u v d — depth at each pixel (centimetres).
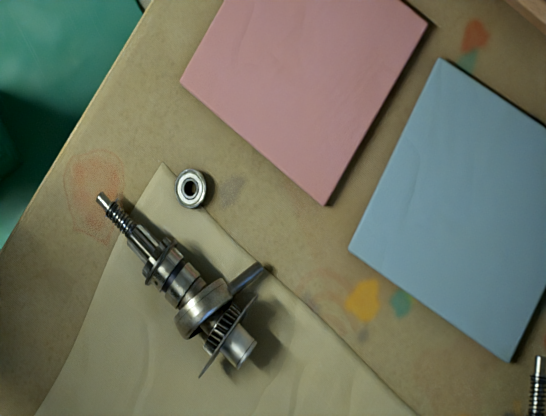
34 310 94.3
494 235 90.2
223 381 92.7
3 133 177.5
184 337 90.1
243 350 89.3
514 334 89.9
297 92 91.9
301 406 92.1
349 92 91.5
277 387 92.3
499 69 91.5
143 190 93.8
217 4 93.6
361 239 91.1
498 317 90.1
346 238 92.2
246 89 92.2
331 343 92.0
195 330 92.0
